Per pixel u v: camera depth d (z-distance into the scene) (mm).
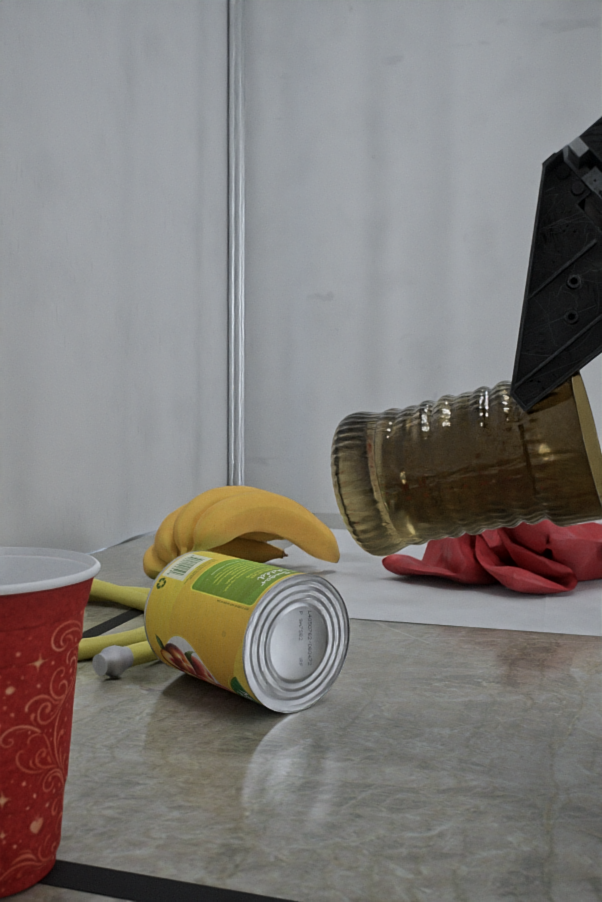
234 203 1408
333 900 301
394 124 1356
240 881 312
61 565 346
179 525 805
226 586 495
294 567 924
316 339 1401
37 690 296
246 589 483
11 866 299
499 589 818
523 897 303
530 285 385
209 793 383
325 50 1376
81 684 533
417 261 1361
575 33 1277
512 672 563
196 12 1275
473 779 400
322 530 862
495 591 809
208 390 1364
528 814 365
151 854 331
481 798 380
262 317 1436
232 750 432
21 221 877
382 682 540
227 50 1401
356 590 810
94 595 747
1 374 851
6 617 283
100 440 1029
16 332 872
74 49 966
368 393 1393
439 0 1330
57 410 956
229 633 473
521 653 607
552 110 1290
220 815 363
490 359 1337
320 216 1391
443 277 1344
